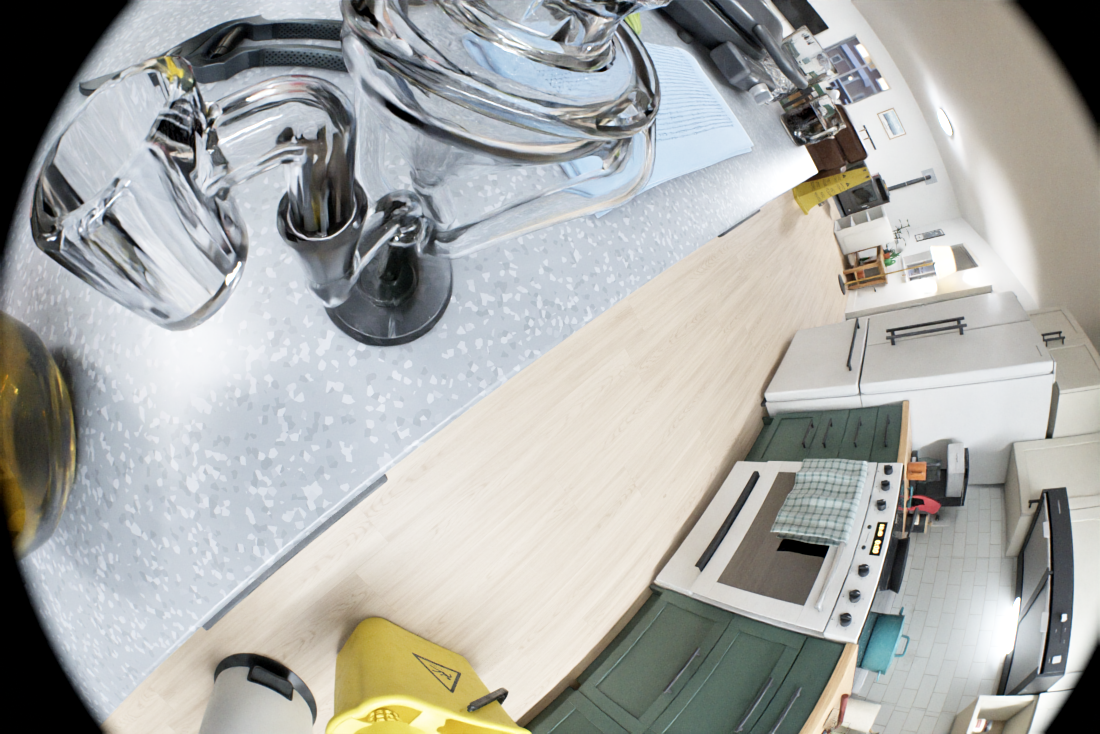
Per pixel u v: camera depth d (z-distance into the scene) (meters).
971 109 1.107
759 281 2.161
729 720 0.664
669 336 1.564
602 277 0.170
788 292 2.454
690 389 1.612
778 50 0.233
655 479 1.439
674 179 0.217
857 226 3.583
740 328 1.931
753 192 0.293
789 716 0.567
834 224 4.050
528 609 1.073
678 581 1.254
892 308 3.015
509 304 0.142
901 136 3.471
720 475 1.699
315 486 0.096
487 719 0.575
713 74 0.312
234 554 0.074
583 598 1.196
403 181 0.119
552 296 0.154
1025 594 0.372
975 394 0.918
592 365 1.313
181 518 0.064
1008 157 0.881
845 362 1.646
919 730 0.401
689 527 1.541
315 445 0.097
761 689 0.700
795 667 0.699
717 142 0.246
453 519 0.982
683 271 1.679
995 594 0.559
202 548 0.067
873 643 0.742
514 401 1.132
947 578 0.838
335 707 0.479
